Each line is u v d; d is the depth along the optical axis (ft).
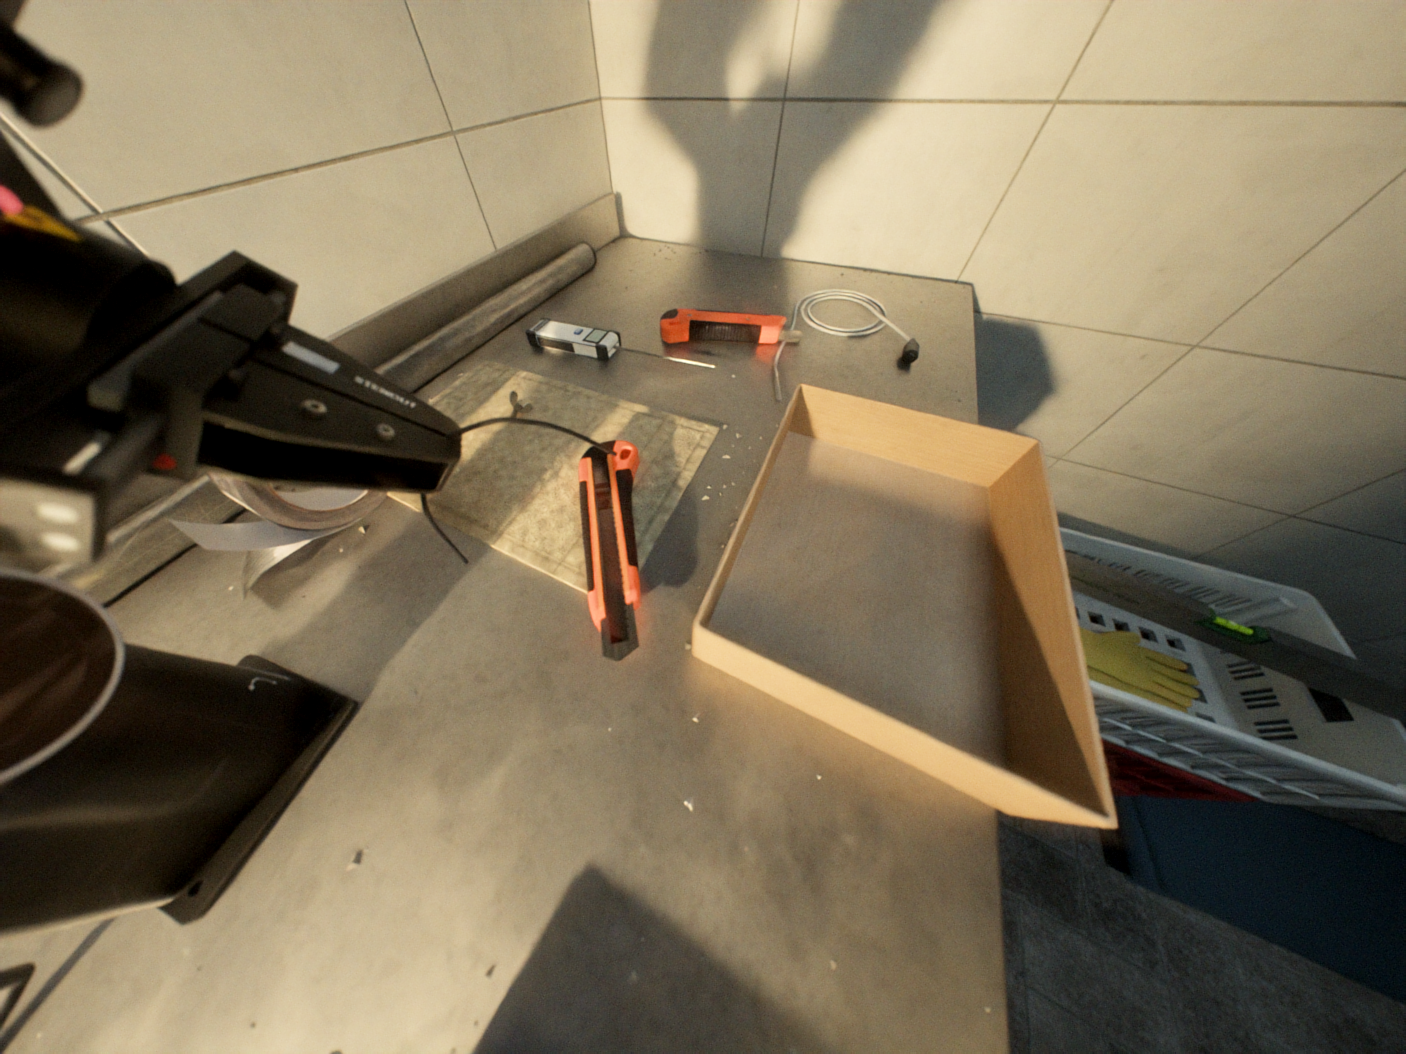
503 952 0.472
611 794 0.566
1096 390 1.736
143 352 0.338
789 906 0.488
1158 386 1.627
